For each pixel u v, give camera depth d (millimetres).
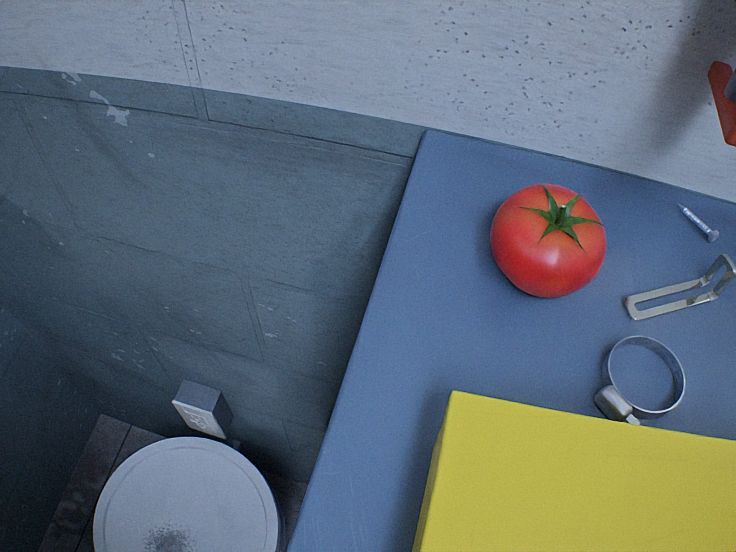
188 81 394
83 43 387
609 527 179
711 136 309
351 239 490
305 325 636
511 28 298
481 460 195
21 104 462
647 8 262
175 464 907
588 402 260
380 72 347
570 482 190
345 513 230
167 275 636
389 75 347
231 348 747
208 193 494
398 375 269
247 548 830
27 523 1068
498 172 348
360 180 430
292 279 567
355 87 362
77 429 1228
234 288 615
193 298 663
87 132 470
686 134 314
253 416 953
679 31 266
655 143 327
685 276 304
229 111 408
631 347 277
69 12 365
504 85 330
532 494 187
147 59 386
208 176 475
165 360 862
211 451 920
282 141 419
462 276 302
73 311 823
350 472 241
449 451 197
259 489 882
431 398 262
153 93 412
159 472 897
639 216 330
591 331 283
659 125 316
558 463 194
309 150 419
